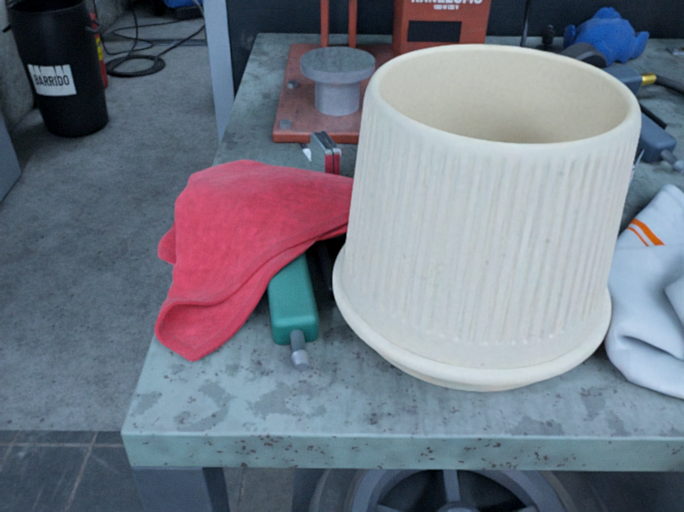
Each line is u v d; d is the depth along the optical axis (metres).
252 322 0.400
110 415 1.406
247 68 0.749
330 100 0.611
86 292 1.739
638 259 0.426
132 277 1.794
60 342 1.585
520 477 1.011
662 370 0.356
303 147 0.579
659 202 0.492
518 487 1.015
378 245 0.329
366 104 0.319
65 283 1.769
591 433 0.335
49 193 2.147
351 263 0.366
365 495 0.975
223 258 0.426
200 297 0.408
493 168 0.274
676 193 0.503
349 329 0.396
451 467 0.349
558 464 0.347
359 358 0.376
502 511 1.038
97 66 2.415
